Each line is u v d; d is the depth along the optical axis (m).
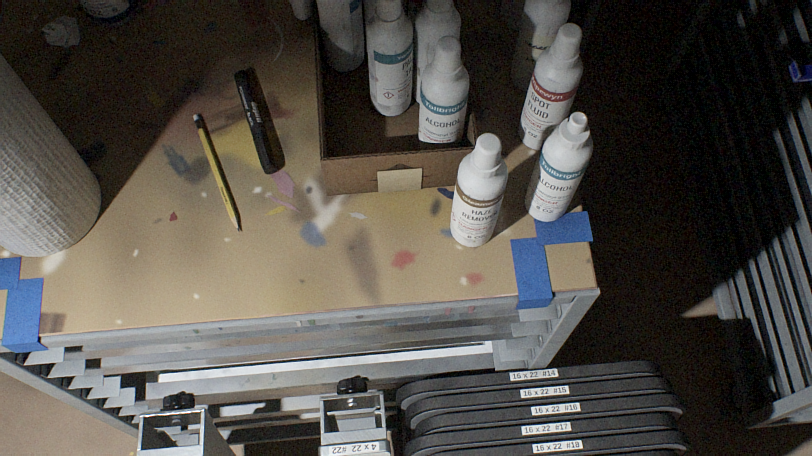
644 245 1.853
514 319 1.001
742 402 1.604
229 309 0.847
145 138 0.928
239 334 0.968
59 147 0.783
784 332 1.468
